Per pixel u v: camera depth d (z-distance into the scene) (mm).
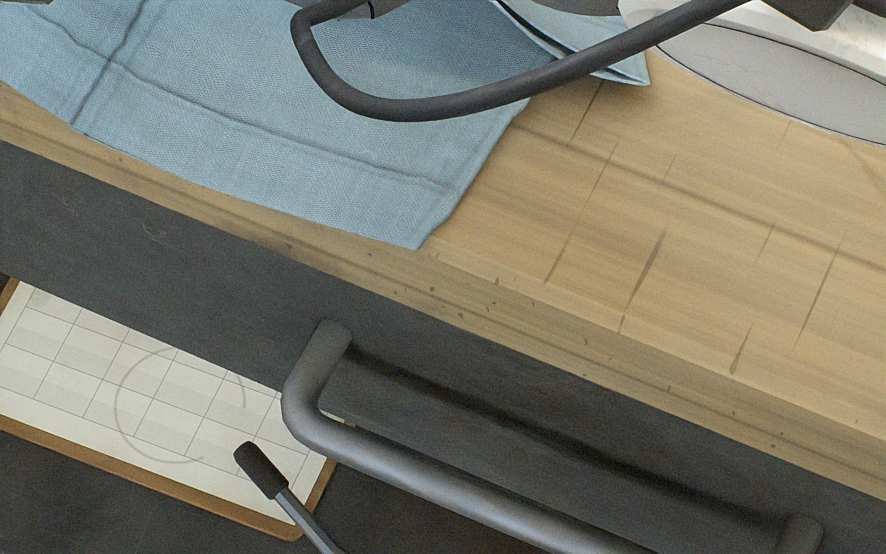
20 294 1403
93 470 1348
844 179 654
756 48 365
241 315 781
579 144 661
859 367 625
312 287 741
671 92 670
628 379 654
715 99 669
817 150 659
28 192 779
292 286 747
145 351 1382
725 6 343
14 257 827
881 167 656
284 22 677
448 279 654
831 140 661
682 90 670
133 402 1366
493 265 643
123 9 673
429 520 1330
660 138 662
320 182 653
